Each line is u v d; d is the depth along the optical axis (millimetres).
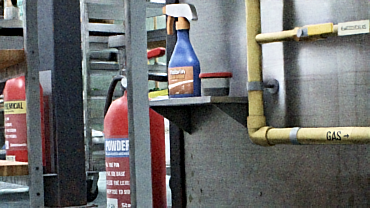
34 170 1699
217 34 2098
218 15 2090
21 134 3472
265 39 1895
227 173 2113
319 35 1783
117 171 2286
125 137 2268
